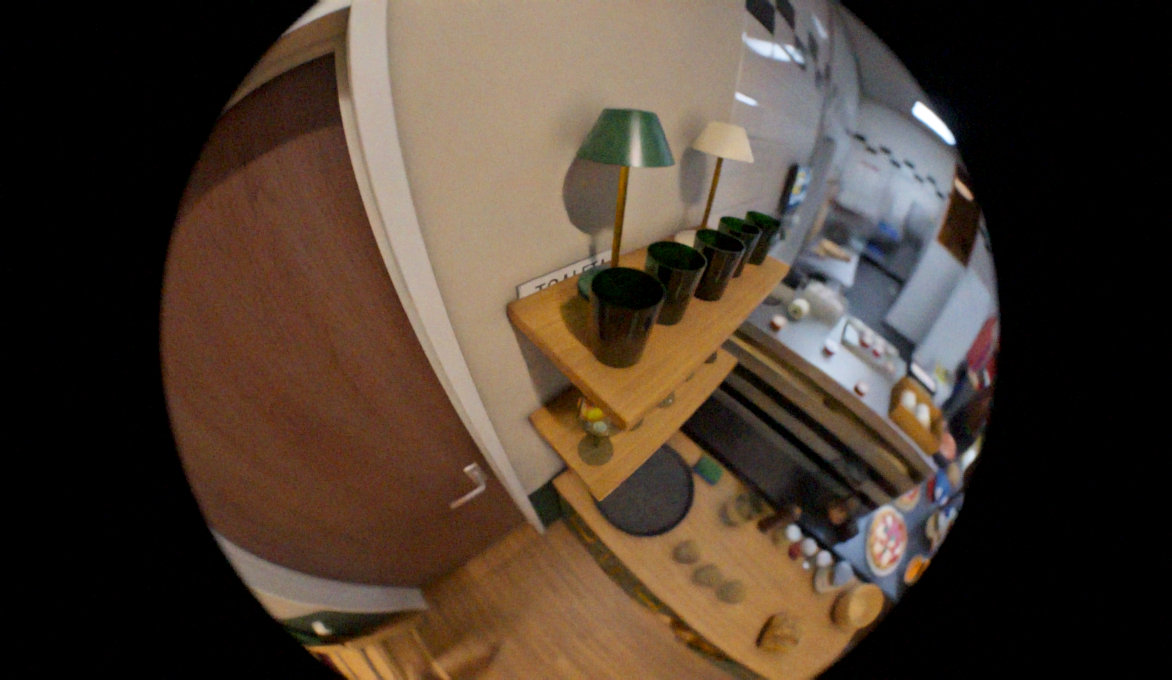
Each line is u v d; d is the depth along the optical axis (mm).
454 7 138
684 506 837
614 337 344
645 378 300
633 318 370
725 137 361
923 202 3166
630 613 1137
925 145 1411
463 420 585
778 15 341
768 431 980
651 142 244
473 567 1292
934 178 1533
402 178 204
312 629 463
